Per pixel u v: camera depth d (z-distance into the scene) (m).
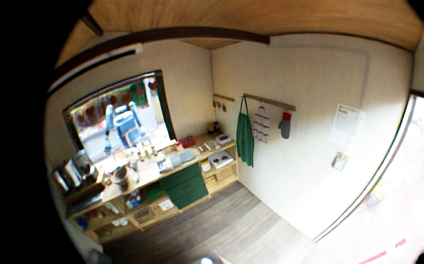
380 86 0.467
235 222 1.653
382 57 0.386
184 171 1.490
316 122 0.905
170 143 1.776
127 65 0.951
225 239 1.408
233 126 1.843
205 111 1.998
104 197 0.786
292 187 1.339
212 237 1.417
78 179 0.583
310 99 0.878
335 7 0.332
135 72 1.065
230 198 2.034
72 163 0.533
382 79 0.441
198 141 1.925
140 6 0.397
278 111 1.153
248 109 1.464
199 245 1.283
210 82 1.855
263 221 1.667
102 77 0.756
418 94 0.217
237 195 2.092
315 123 0.914
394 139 0.465
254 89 1.280
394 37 0.244
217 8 0.597
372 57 0.436
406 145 3.051
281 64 0.944
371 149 0.619
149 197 1.298
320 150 0.950
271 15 0.606
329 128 0.837
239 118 1.570
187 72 1.552
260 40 0.863
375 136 0.580
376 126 0.560
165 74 1.356
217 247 1.292
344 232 1.294
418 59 0.170
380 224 1.147
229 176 2.331
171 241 1.244
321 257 1.060
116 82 0.924
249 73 1.248
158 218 1.429
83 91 0.595
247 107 1.465
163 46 1.166
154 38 0.425
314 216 1.198
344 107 0.699
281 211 1.666
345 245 1.105
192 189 1.677
